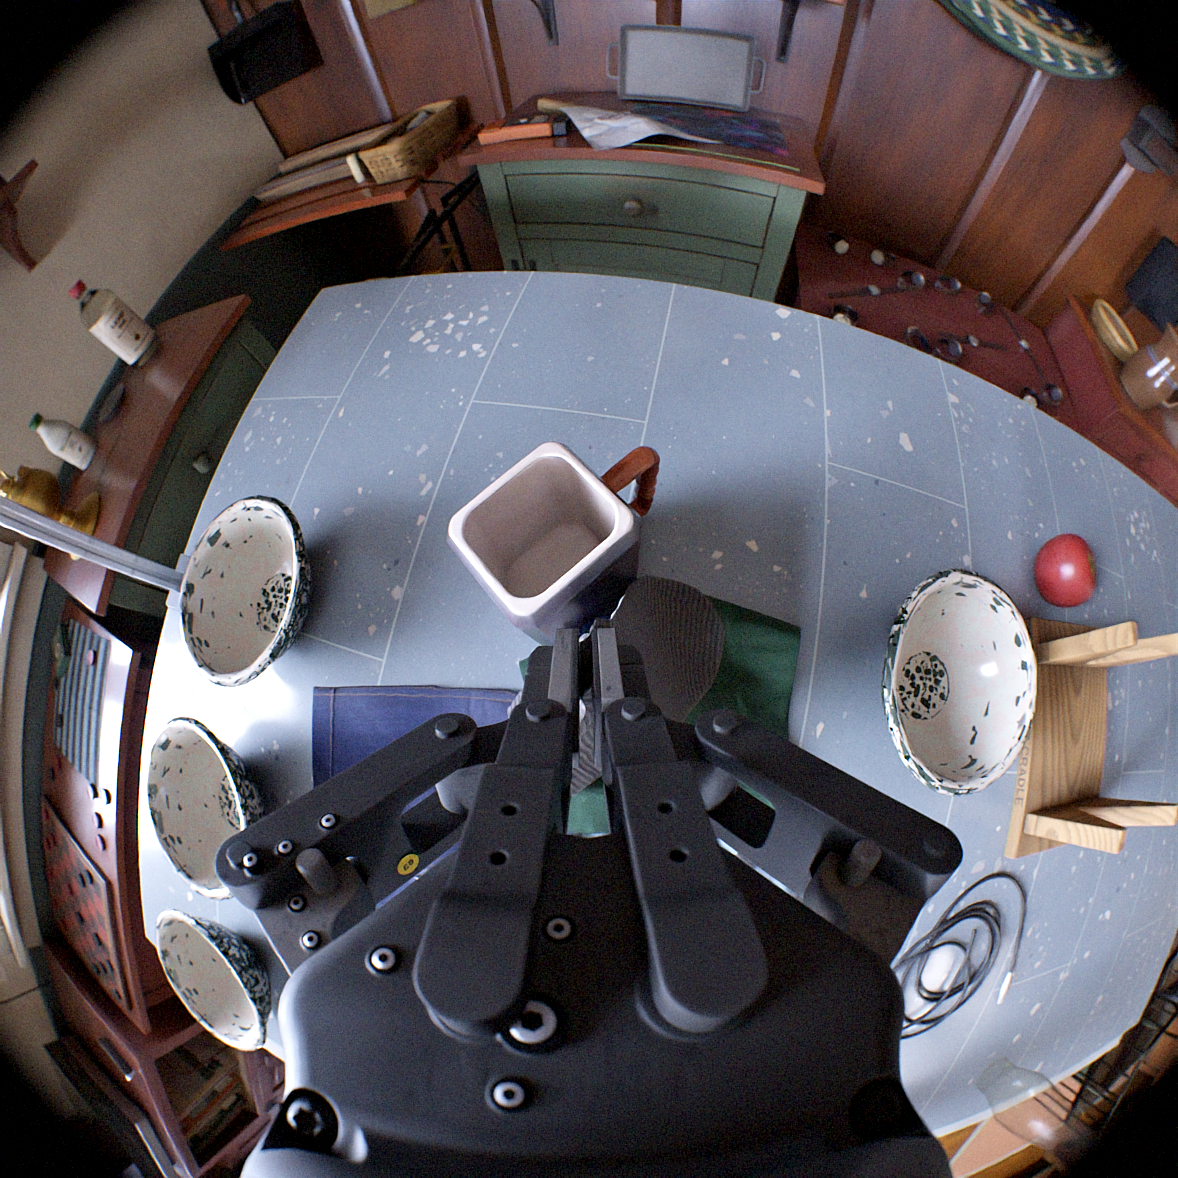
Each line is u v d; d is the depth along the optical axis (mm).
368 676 316
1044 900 213
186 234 539
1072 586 240
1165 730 224
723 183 481
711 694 287
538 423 358
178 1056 383
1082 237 372
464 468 353
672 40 396
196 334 514
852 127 476
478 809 60
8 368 253
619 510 210
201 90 294
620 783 67
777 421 346
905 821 57
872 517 320
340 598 333
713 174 470
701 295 389
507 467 350
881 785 270
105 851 372
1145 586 273
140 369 524
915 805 262
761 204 498
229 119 427
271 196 625
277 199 651
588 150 456
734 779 84
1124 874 191
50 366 354
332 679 317
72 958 286
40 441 387
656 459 240
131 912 385
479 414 365
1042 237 452
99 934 311
